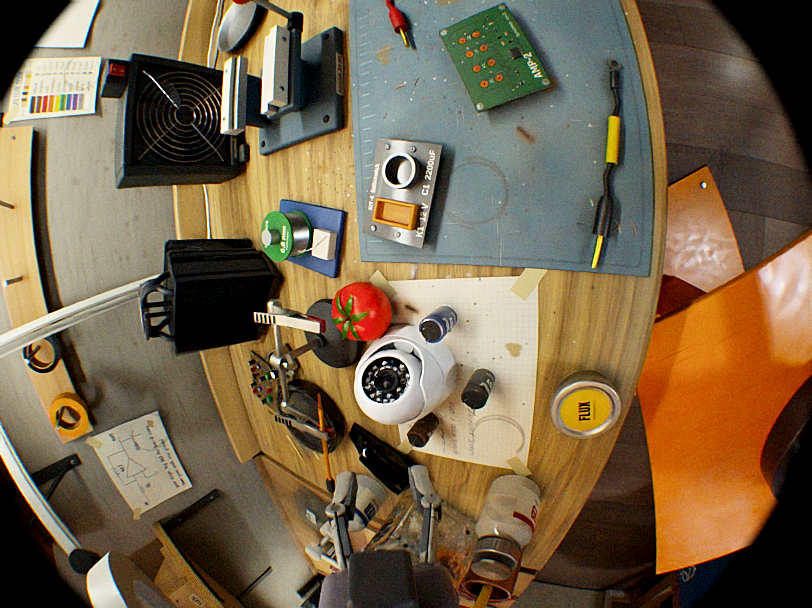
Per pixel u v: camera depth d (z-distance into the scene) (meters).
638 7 0.434
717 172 0.497
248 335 0.375
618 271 0.168
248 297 0.327
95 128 0.236
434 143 0.212
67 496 0.199
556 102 0.158
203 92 0.275
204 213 0.415
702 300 0.182
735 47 0.281
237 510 0.507
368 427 0.341
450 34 0.166
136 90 0.190
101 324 0.295
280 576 0.601
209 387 0.472
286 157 0.298
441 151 0.200
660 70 0.495
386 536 0.259
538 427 0.230
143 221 0.342
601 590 0.986
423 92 0.203
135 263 0.339
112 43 0.202
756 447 0.144
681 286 0.581
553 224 0.185
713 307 0.175
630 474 0.847
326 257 0.276
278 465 0.539
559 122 0.162
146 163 0.226
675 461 0.213
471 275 0.230
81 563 0.073
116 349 0.316
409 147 0.211
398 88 0.212
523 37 0.142
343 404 0.352
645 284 0.161
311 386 0.360
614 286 0.174
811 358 0.096
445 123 0.203
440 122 0.205
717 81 0.387
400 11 0.180
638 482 0.829
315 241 0.278
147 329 0.240
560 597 1.046
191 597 0.244
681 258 0.632
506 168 0.191
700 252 0.589
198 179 0.302
